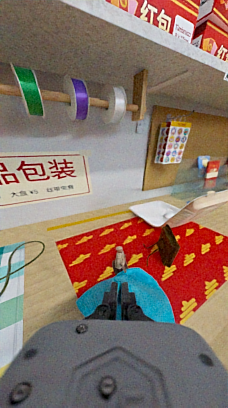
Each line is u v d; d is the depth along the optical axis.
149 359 0.061
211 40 0.287
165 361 0.061
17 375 0.055
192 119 0.542
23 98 0.225
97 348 0.066
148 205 0.591
